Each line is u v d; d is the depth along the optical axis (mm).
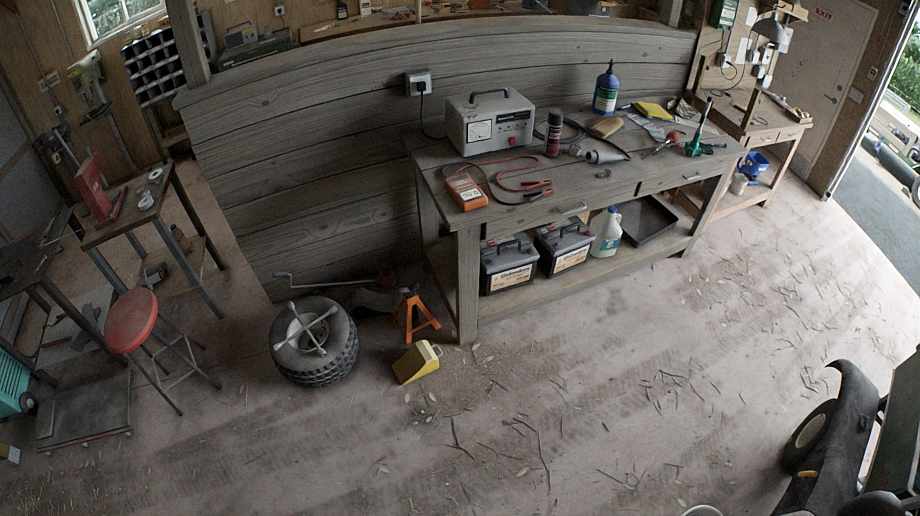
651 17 3881
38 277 1046
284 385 1740
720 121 1960
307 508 1347
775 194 2895
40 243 1157
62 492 1052
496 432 1633
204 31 2558
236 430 1551
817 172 2907
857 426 953
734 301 2096
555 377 1814
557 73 1734
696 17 3665
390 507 1389
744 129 1778
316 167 1609
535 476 1492
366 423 1643
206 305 2033
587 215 2130
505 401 1734
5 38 1335
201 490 1312
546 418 1675
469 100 1418
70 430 1241
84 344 1468
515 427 1648
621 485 1439
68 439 1202
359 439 1589
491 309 1836
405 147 1586
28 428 1219
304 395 1714
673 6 1705
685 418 1627
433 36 1388
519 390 1771
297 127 1438
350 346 1737
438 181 1402
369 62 1372
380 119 1577
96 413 1357
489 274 1766
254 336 1916
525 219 1425
